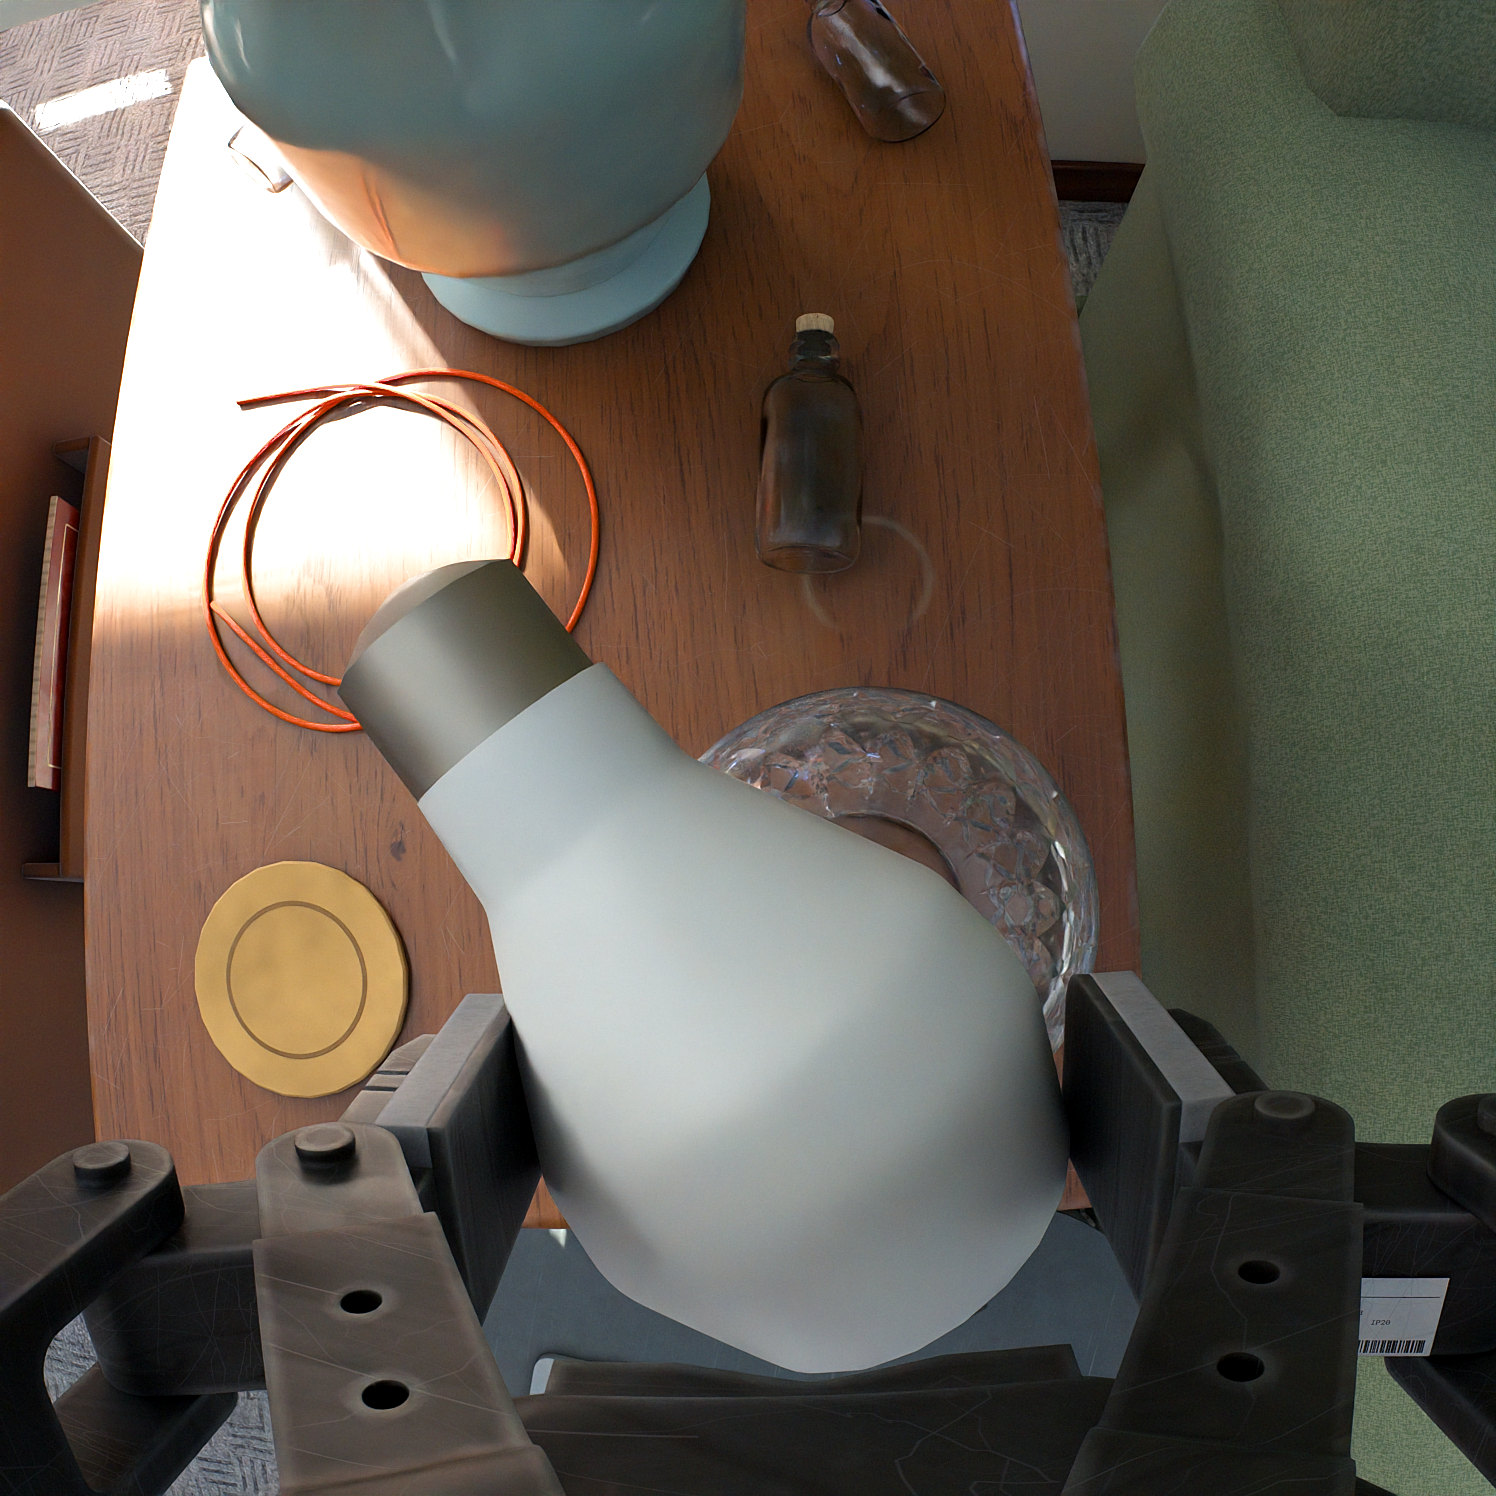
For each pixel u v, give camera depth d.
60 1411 0.075
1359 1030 0.442
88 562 0.690
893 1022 0.105
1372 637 0.446
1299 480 0.477
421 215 0.326
